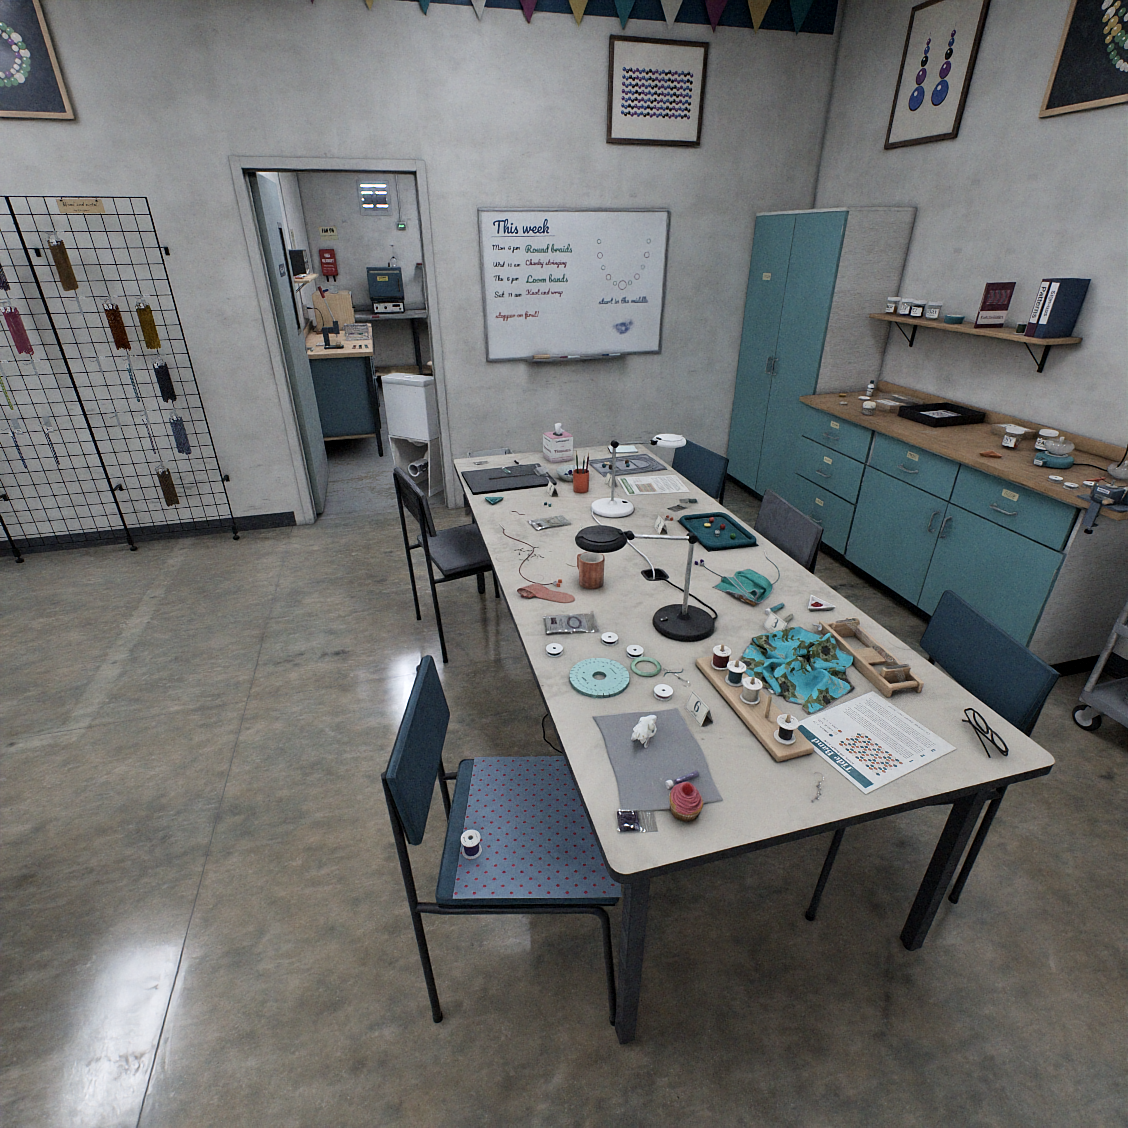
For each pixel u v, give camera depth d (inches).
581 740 54.36
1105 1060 57.92
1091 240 102.78
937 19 123.54
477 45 131.72
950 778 50.33
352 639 119.35
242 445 154.71
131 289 134.80
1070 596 98.29
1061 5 102.65
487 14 129.87
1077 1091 55.84
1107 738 94.84
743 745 53.72
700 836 45.61
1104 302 102.10
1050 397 112.35
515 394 166.95
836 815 47.19
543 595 76.10
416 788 50.79
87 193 125.88
